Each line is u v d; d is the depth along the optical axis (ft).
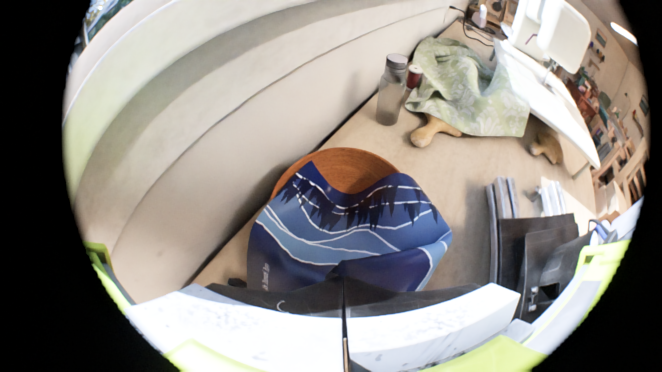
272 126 0.557
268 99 0.495
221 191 0.457
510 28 2.478
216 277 0.374
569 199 0.518
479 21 2.591
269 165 0.622
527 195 0.591
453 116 0.836
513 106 0.698
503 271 0.312
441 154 0.766
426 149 0.783
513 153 0.766
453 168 0.717
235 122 0.426
